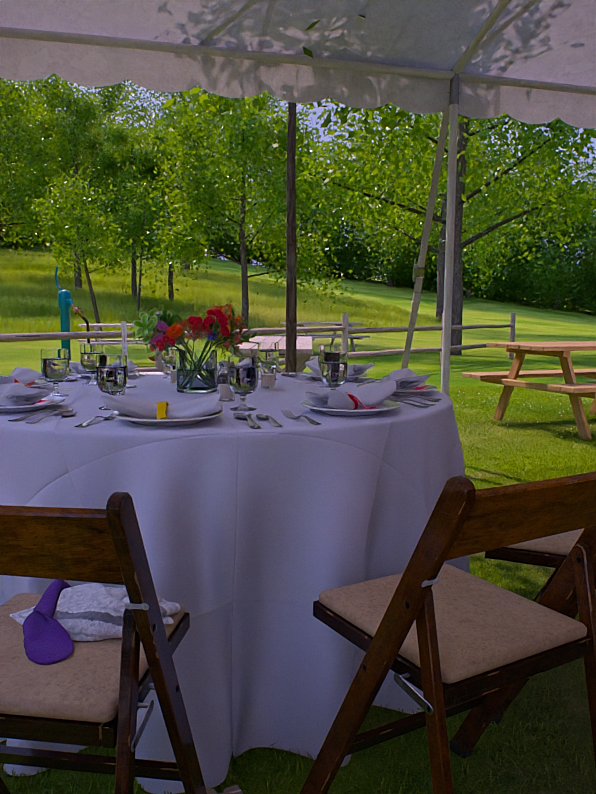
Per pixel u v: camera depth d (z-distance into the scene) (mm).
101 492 1513
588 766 1582
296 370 4867
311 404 1807
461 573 1507
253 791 1502
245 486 1512
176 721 1124
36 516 871
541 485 1024
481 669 1130
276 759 1599
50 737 995
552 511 1074
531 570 2815
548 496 1043
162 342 2107
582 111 4563
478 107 4377
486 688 1135
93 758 1296
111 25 3709
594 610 1278
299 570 1583
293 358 4828
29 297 25014
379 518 1689
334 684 1571
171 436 1481
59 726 991
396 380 2123
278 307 27798
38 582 1525
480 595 1387
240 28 3804
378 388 1847
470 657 1140
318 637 1575
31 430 1535
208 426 1564
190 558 1486
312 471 1560
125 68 3838
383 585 1436
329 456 1568
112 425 1566
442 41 4029
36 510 873
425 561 1044
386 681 1807
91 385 2392
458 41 4039
